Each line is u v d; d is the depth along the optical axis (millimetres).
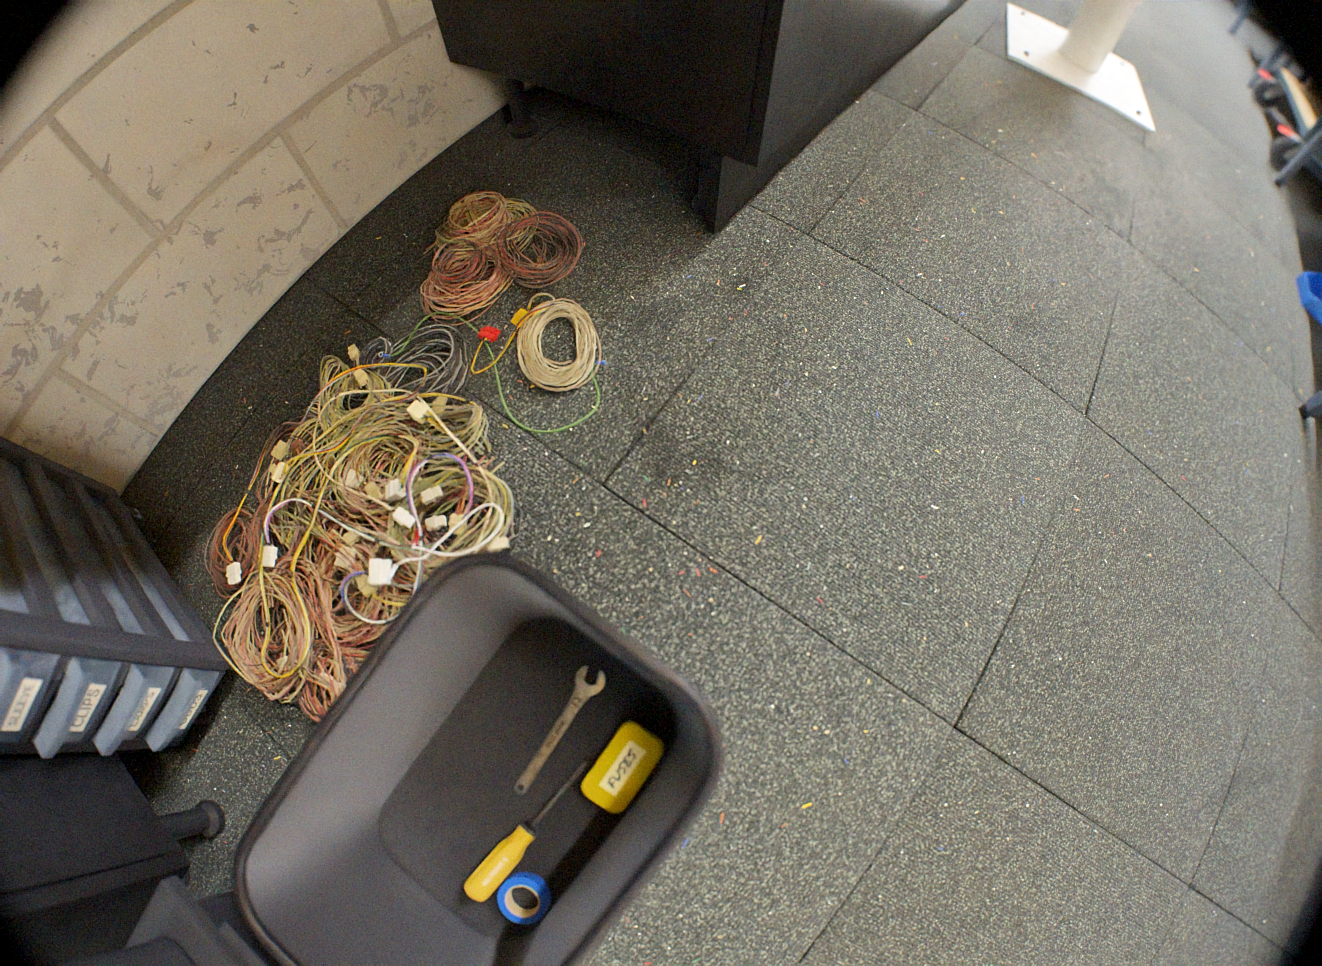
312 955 311
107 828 312
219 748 537
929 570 604
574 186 786
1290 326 750
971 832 513
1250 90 1164
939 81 913
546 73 631
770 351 690
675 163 801
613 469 644
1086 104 936
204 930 273
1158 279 759
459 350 677
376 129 687
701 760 380
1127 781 517
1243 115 1061
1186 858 477
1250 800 490
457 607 435
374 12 541
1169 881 470
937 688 564
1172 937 443
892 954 474
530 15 547
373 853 483
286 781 331
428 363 691
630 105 613
